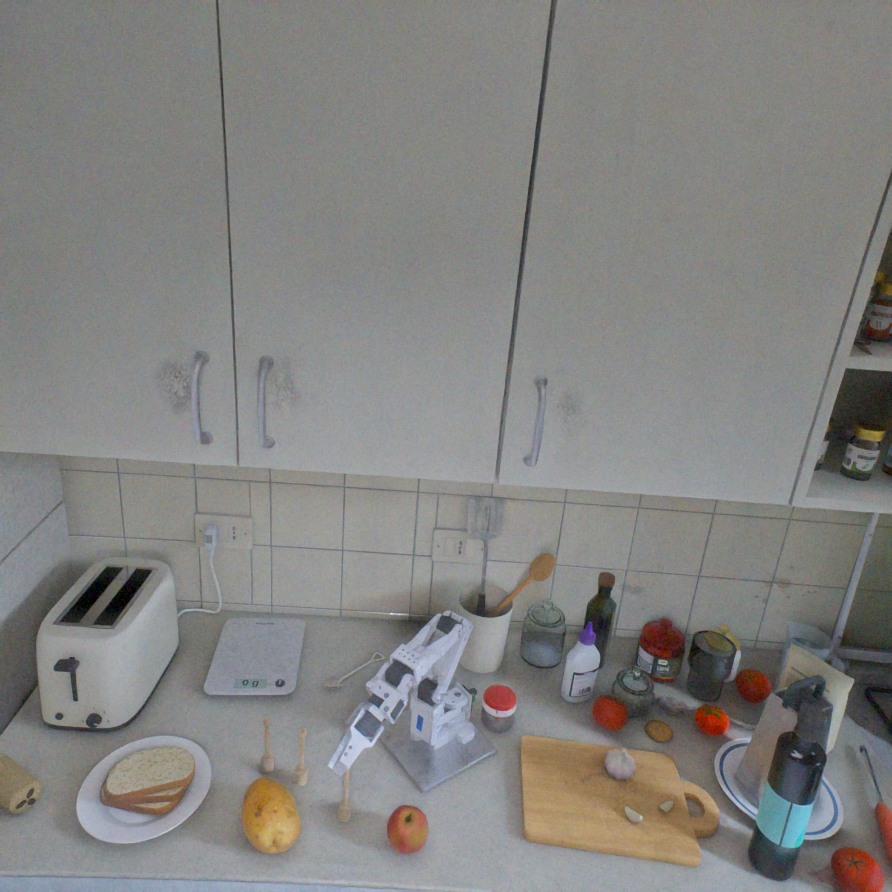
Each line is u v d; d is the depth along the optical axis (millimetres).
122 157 987
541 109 975
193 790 1224
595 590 1633
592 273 1036
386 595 1647
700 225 1010
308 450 1146
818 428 1121
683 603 1642
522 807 1242
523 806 1236
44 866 1119
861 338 1191
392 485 1541
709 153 975
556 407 1113
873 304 1169
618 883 1149
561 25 922
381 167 986
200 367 1069
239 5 919
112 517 1577
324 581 1634
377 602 1654
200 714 1386
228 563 1619
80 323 1073
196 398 1068
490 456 1146
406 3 915
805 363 1082
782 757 1113
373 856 1156
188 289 1052
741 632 1669
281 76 947
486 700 1386
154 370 1099
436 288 1046
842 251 1022
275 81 949
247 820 1139
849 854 1172
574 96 951
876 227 1011
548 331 1068
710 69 939
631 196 996
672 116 959
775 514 1554
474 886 1126
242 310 1062
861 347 1129
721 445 1134
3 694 1369
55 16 928
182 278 1046
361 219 1011
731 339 1070
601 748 1357
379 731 1118
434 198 1000
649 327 1064
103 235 1025
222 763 1291
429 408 1116
